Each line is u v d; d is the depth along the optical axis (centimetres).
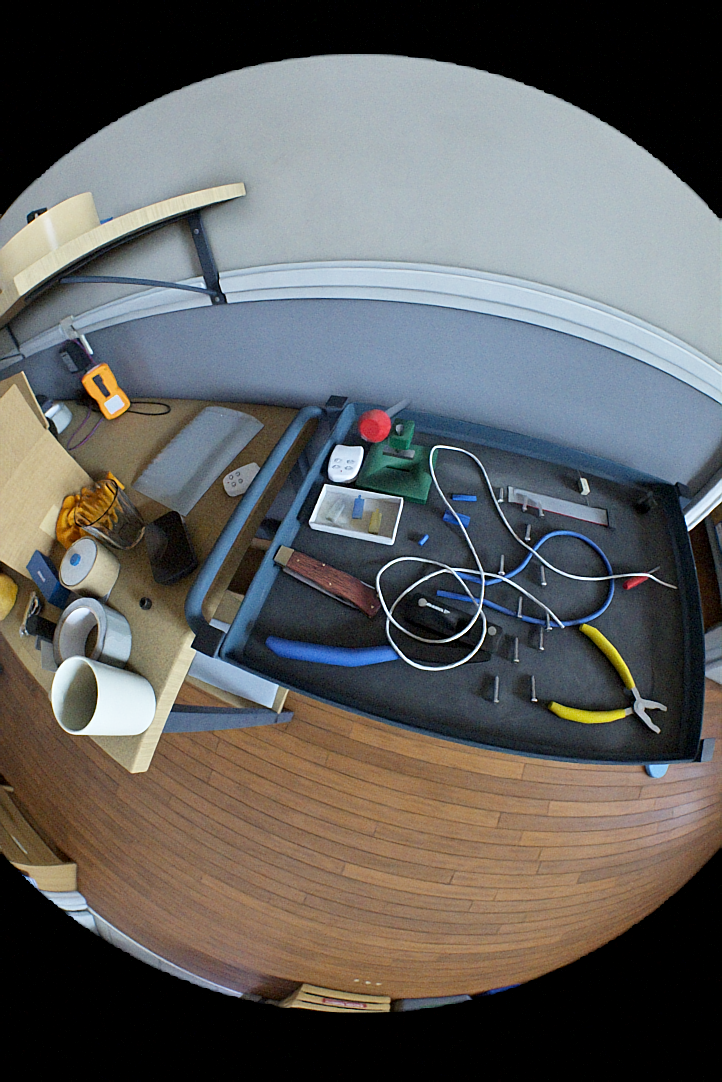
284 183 22.3
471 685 26.6
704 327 17.8
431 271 28.0
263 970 36.3
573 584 30.7
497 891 58.1
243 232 28.5
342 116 13.8
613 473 37.4
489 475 39.2
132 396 63.9
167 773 85.1
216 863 67.7
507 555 33.2
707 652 83.6
